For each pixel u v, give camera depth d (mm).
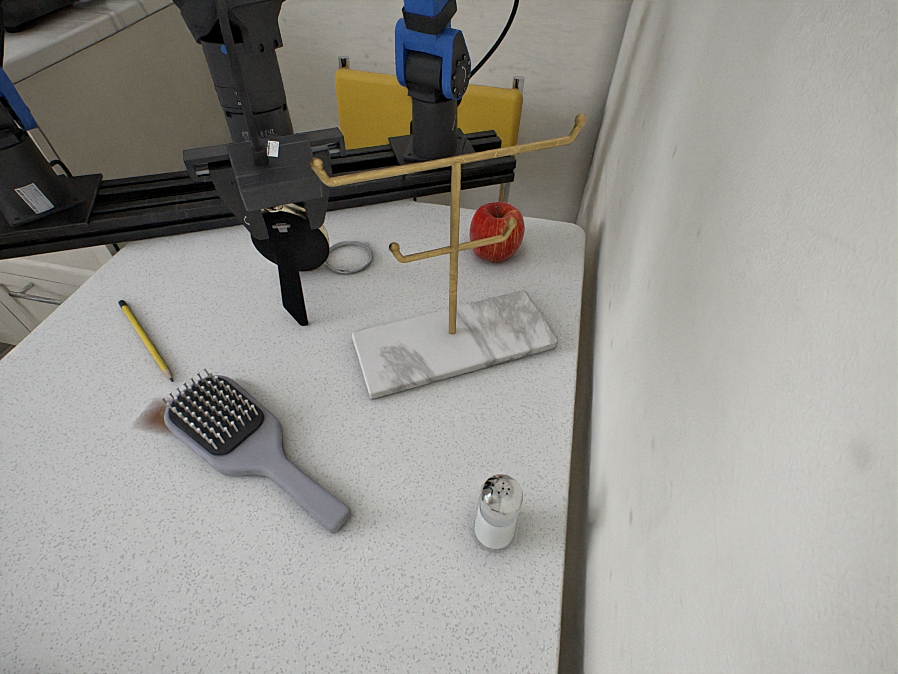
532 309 611
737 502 192
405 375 542
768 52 243
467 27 997
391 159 808
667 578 249
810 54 201
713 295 253
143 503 461
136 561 428
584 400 606
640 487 318
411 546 436
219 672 376
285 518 452
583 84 1025
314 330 604
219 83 423
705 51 354
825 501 143
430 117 728
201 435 479
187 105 1125
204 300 637
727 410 214
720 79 308
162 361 563
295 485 456
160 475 479
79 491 469
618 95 837
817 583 141
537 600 409
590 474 488
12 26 814
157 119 1048
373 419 521
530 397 541
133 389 545
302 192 424
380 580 418
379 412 527
